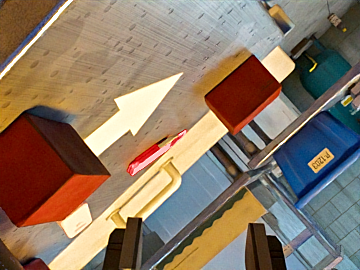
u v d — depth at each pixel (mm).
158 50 448
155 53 449
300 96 6727
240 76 682
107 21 346
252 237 250
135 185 1037
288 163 2480
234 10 503
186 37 470
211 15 470
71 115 428
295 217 5872
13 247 619
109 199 777
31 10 302
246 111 675
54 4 299
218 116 708
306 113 2351
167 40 444
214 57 579
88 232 1081
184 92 606
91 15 325
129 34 384
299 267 4643
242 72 682
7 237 571
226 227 2522
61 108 403
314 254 5270
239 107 676
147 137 649
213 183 4830
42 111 384
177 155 1094
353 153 2355
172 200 4930
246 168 4903
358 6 6538
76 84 388
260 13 569
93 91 420
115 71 420
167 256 2603
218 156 2486
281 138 2380
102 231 1185
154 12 384
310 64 6133
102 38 360
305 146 2458
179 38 460
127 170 707
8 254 467
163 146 705
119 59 407
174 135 713
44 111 387
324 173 2416
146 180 1074
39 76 340
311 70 6078
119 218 1091
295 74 6740
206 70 597
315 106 2341
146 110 554
